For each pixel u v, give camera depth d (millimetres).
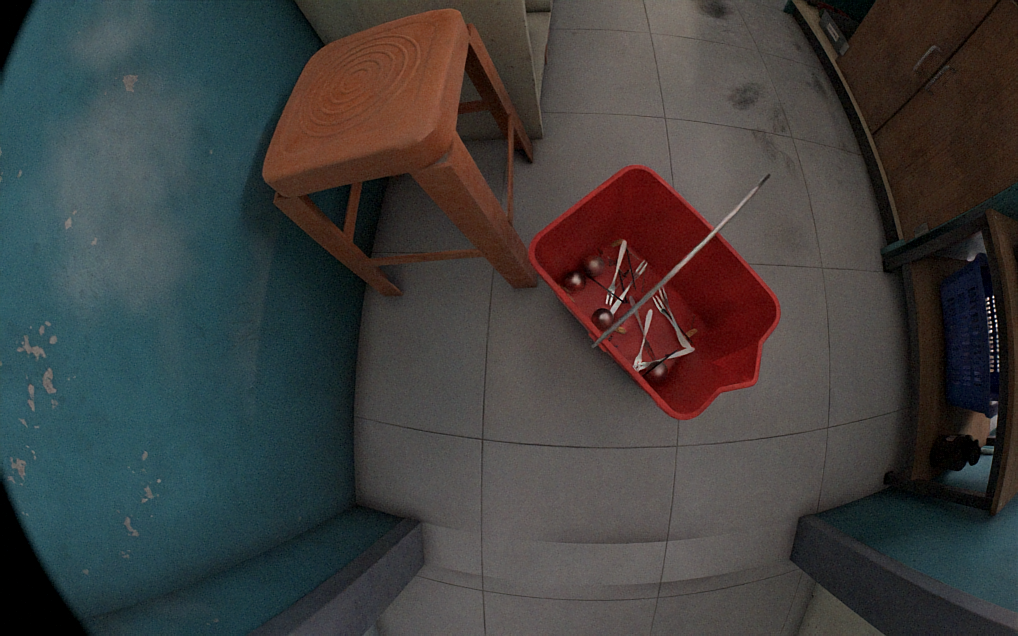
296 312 494
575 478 613
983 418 438
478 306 709
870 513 448
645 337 666
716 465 604
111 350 132
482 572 555
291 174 300
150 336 195
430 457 629
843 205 742
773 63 882
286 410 443
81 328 90
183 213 247
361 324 707
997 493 173
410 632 492
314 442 504
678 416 411
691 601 512
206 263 295
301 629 172
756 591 501
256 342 392
